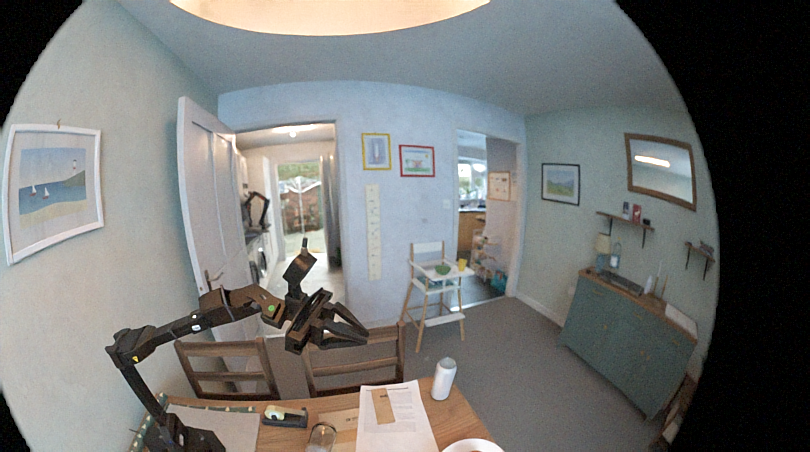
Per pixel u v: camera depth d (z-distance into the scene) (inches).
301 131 131.18
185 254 44.97
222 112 60.56
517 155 85.40
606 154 39.51
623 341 30.61
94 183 16.36
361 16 8.07
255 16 6.62
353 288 87.40
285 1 6.84
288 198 298.89
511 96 59.64
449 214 84.91
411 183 78.98
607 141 36.87
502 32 25.36
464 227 183.94
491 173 116.29
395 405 26.10
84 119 10.99
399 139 73.51
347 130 70.08
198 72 39.63
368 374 68.43
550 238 78.43
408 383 29.50
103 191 18.74
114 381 16.76
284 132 128.09
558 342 60.61
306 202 304.57
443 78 58.19
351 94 66.16
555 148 64.64
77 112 9.06
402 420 23.63
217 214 53.11
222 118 61.28
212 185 49.79
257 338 31.46
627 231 37.16
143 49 16.48
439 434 20.79
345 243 81.25
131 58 14.82
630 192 32.79
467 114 73.49
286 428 23.12
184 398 25.18
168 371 30.82
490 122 75.61
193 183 38.84
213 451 17.38
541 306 85.21
